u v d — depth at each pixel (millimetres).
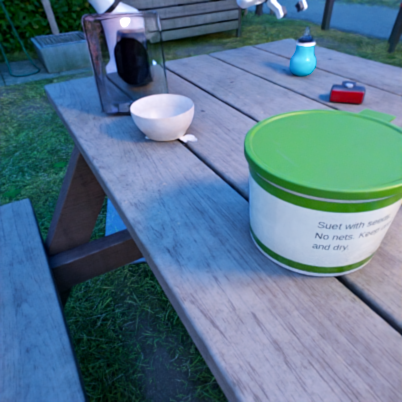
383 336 274
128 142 554
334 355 263
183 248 359
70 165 740
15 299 670
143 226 389
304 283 317
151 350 1020
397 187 246
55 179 1779
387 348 266
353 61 843
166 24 3610
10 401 527
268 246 329
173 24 3645
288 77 770
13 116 2432
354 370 254
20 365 567
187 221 393
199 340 287
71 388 533
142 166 494
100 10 909
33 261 748
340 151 289
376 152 286
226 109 643
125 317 1109
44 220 1509
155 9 3480
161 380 950
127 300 1165
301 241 295
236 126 584
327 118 341
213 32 3910
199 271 333
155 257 351
